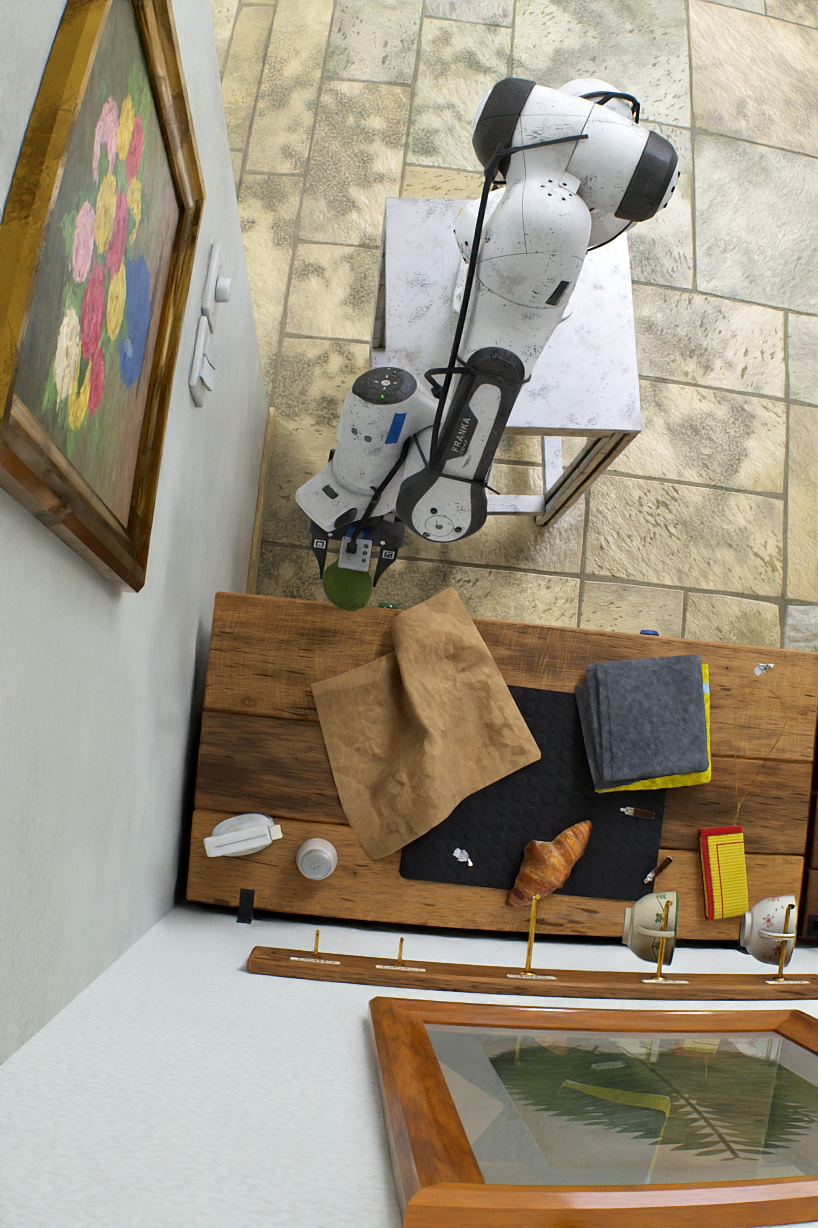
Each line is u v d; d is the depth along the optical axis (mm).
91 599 912
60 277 664
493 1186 523
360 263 2571
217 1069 780
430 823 1542
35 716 762
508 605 2498
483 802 1624
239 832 1381
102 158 710
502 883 1611
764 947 1284
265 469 2421
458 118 2638
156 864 1409
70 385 731
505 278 1123
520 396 1770
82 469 799
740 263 2642
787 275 2648
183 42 928
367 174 2602
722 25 2739
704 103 2697
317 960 1200
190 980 1098
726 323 2618
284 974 1177
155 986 1044
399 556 2497
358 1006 1069
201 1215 496
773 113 2711
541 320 1158
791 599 2548
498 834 1619
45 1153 544
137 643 1151
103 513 846
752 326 2622
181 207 1027
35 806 777
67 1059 741
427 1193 512
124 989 1009
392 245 1787
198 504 1506
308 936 1493
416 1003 1004
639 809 1632
